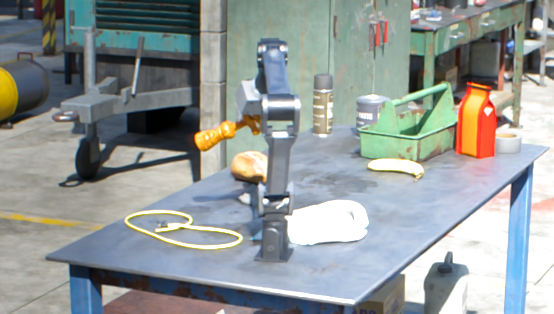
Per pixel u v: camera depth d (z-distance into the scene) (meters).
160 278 3.242
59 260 3.257
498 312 5.608
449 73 8.646
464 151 4.396
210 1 6.155
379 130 4.251
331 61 6.094
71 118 6.659
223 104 6.338
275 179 3.200
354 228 3.559
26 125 8.574
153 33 7.443
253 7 6.123
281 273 3.209
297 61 6.139
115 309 5.442
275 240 3.275
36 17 13.117
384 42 6.569
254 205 3.732
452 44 7.374
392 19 6.710
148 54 7.491
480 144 4.341
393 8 6.700
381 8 6.548
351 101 6.365
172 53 7.444
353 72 6.334
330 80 4.524
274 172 3.179
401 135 4.220
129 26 7.481
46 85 8.761
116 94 7.686
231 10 6.160
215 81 6.270
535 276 6.066
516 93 8.875
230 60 6.237
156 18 7.465
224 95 6.334
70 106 6.780
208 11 6.174
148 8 7.425
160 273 3.180
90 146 7.276
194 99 7.371
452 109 4.568
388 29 6.679
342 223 3.487
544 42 10.298
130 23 7.523
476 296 5.782
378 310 4.445
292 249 3.366
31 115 8.862
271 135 3.115
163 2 7.389
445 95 4.564
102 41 7.554
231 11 6.161
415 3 7.189
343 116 6.299
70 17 7.135
